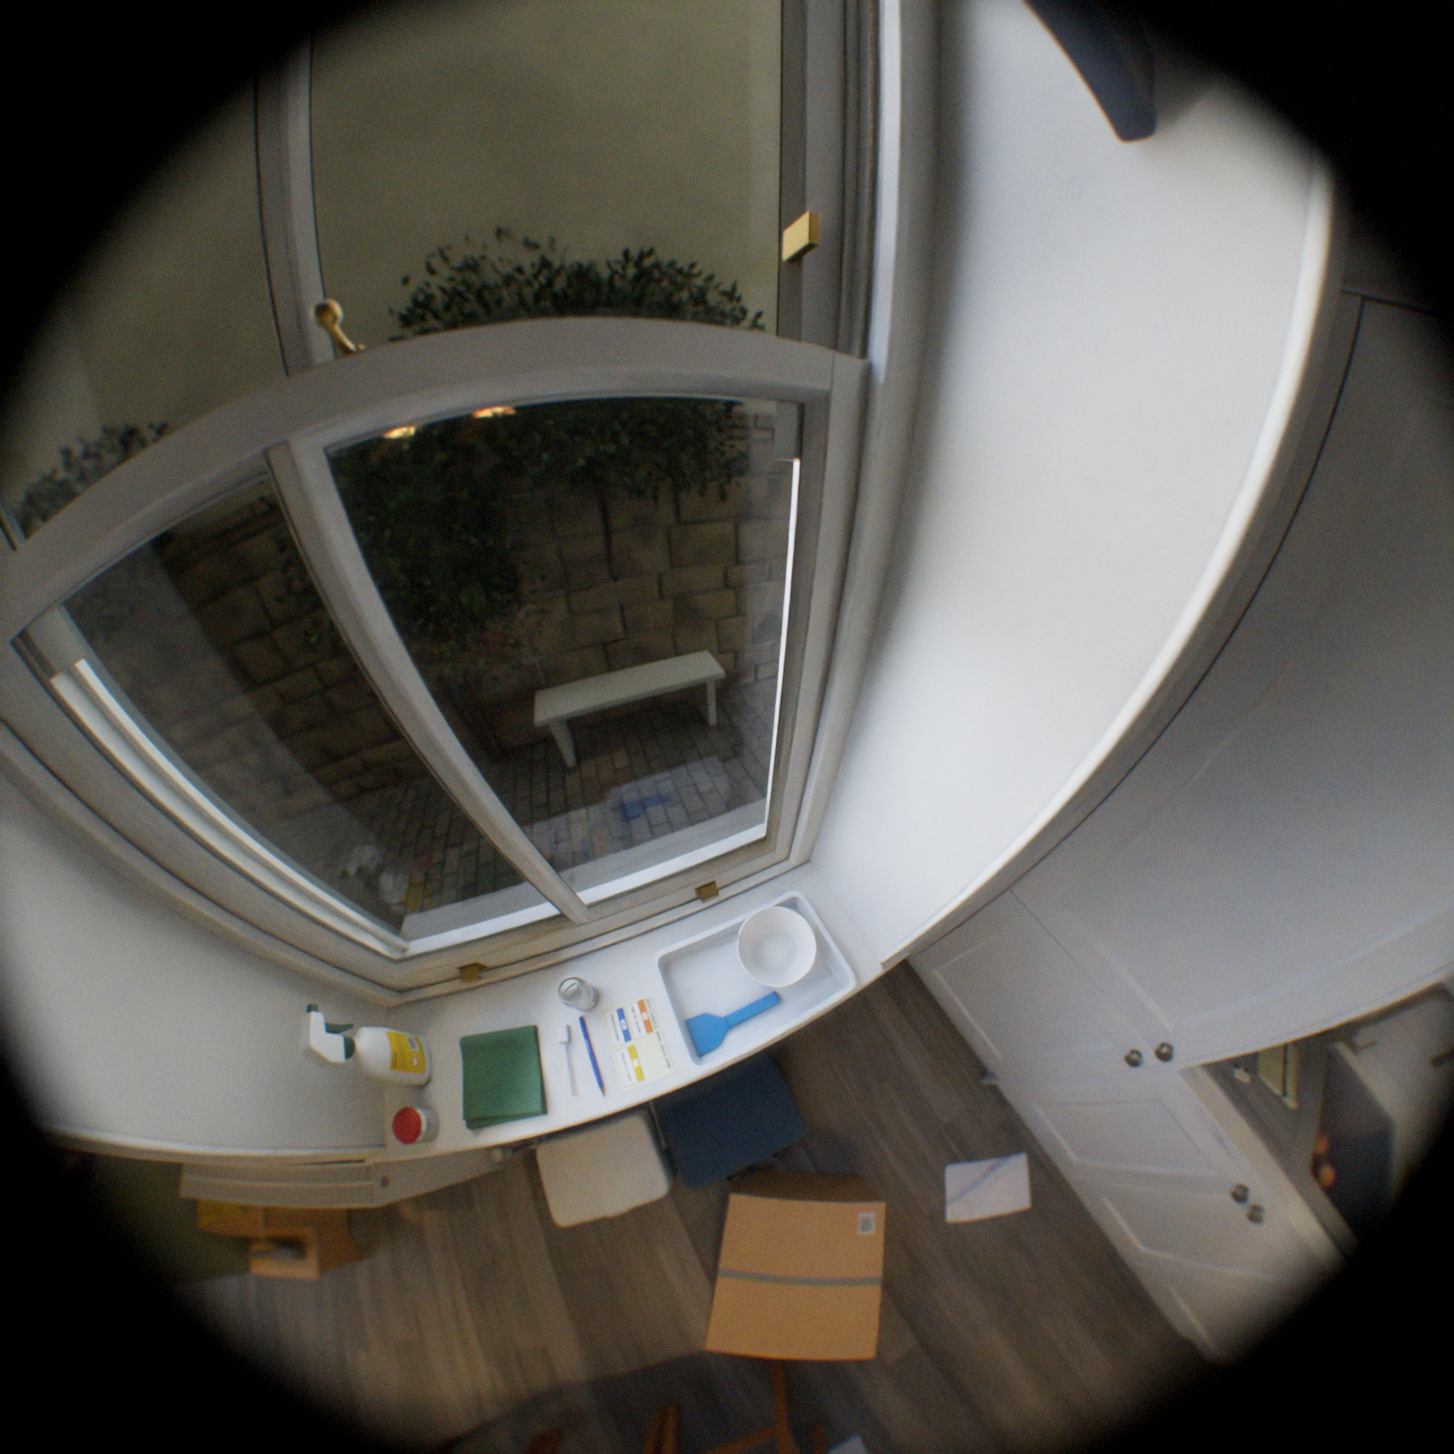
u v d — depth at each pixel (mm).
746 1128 688
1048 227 81
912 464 278
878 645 406
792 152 112
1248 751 261
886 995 1208
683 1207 625
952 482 250
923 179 104
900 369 217
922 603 328
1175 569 126
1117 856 485
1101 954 508
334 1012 312
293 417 90
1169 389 87
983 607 267
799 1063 1026
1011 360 159
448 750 278
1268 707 229
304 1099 179
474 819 331
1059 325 119
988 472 218
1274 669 212
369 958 384
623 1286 392
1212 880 313
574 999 463
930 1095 880
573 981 486
